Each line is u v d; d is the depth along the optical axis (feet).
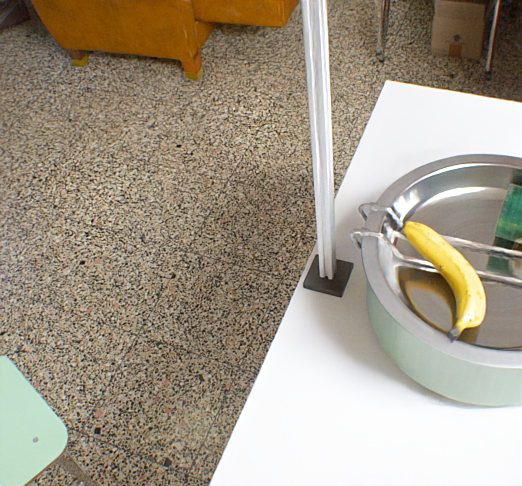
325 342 3.113
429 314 2.736
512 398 2.678
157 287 6.933
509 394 2.650
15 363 6.510
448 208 3.085
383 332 2.858
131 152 8.309
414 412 2.845
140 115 8.755
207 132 8.395
